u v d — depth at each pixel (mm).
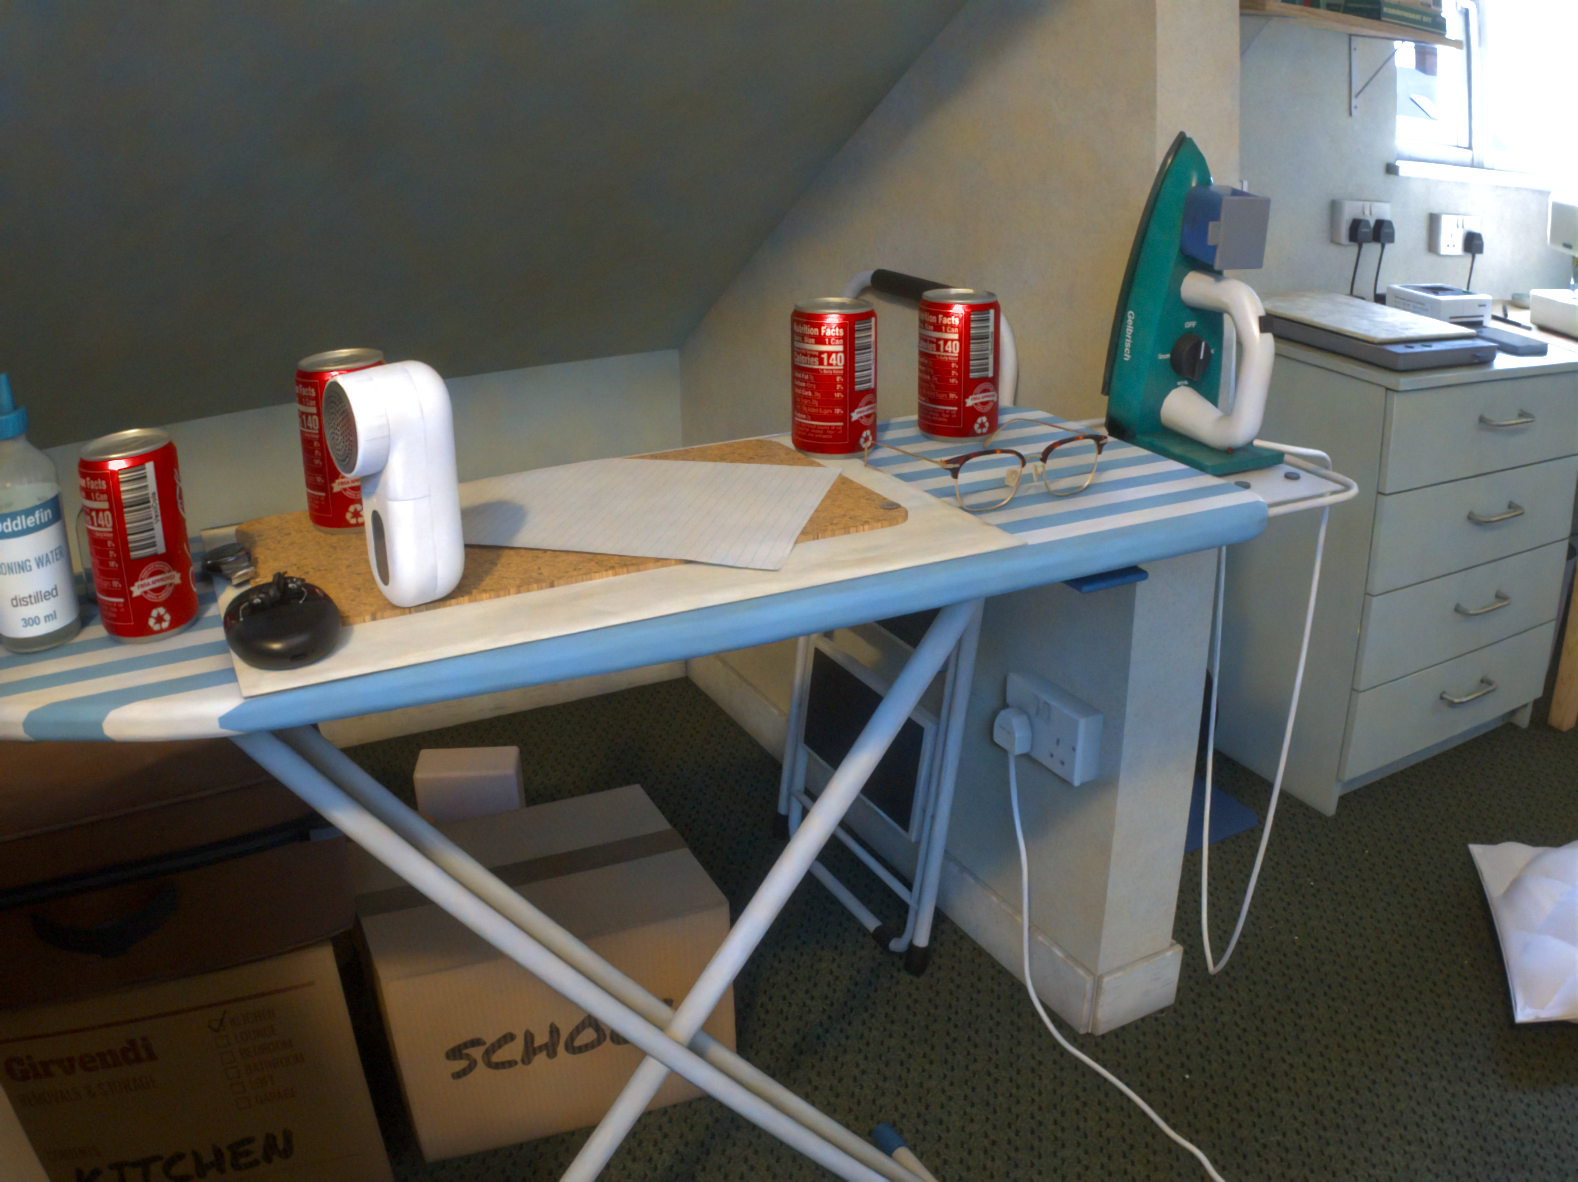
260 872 1249
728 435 2434
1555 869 1796
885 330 1901
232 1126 1318
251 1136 1333
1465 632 2224
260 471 2278
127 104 1256
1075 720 1600
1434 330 2077
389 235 1788
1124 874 1662
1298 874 2062
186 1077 1275
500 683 768
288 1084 1340
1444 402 2011
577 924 1507
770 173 1939
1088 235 1478
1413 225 2630
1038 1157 1520
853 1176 1203
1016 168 1568
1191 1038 1710
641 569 880
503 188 1759
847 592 852
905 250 1817
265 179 1530
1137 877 1676
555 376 2478
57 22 1052
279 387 2184
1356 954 1852
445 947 1458
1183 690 1606
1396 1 2191
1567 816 2151
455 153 1628
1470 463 2090
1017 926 1830
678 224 2030
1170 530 957
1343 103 2442
